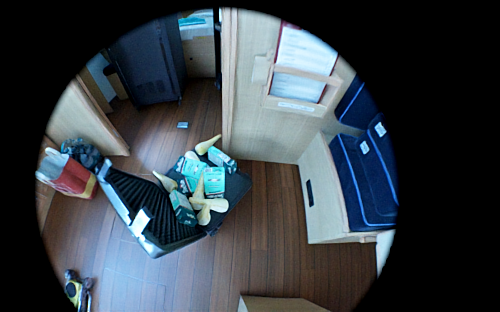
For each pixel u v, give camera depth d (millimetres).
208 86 1428
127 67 873
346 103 437
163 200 694
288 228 802
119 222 847
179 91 1157
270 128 721
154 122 1211
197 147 797
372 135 382
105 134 840
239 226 820
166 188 712
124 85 1017
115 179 467
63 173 642
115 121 1275
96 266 727
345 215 463
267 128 724
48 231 812
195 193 665
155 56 839
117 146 948
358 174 443
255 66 374
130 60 825
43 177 581
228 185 764
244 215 845
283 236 785
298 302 555
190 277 715
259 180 935
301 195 882
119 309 627
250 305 510
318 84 412
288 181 925
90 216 866
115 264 738
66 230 821
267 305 519
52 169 792
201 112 1232
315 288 650
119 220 852
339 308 577
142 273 722
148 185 691
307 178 781
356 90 366
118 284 690
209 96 1339
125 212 353
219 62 1113
